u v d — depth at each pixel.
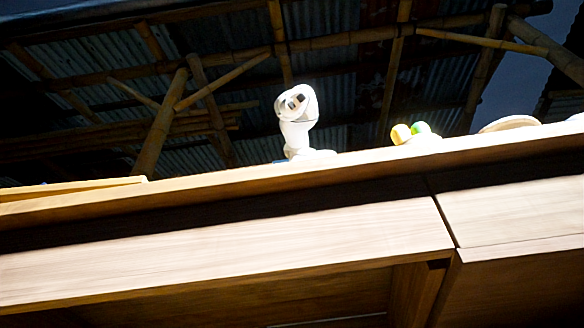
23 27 2.104
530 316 0.497
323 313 0.800
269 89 3.013
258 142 3.755
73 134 2.685
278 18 2.213
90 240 0.457
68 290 0.404
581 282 0.420
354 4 2.329
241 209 0.461
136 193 0.465
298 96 0.818
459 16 2.274
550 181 0.424
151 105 2.001
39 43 2.280
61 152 2.785
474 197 0.422
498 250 0.367
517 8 2.253
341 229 0.415
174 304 0.708
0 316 0.547
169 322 0.774
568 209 0.391
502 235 0.379
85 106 2.811
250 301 0.724
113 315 0.726
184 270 0.403
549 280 0.409
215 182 0.459
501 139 0.445
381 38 2.333
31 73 2.582
